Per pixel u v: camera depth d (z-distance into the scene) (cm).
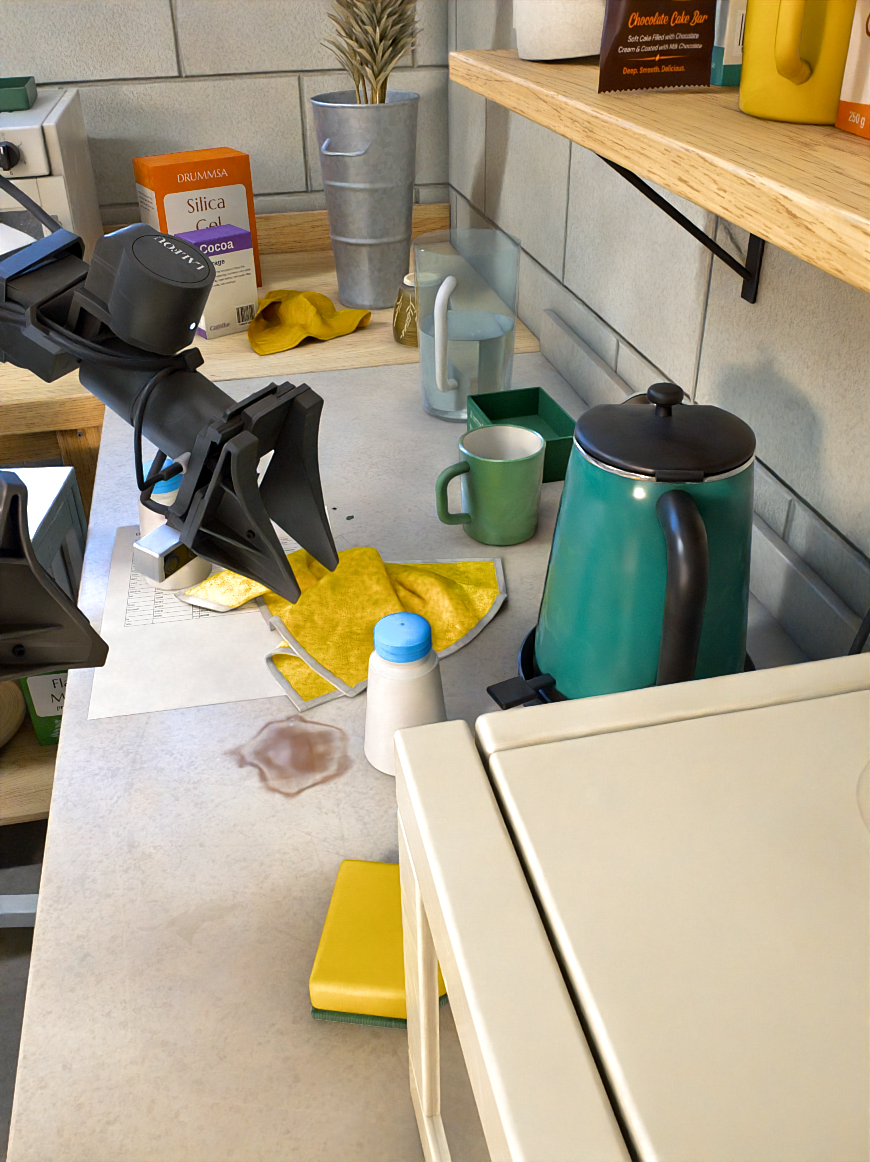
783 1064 25.2
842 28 44.2
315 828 66.2
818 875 30.3
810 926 28.7
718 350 92.4
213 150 159.3
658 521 63.0
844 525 76.3
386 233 149.6
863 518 73.8
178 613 87.1
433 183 185.4
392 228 149.6
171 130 171.0
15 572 47.0
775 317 82.0
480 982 27.6
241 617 86.5
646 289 106.2
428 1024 40.2
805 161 39.5
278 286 167.3
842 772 34.0
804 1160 23.2
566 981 28.5
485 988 27.4
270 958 57.7
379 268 152.4
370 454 113.1
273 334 146.9
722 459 62.2
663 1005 26.7
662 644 60.1
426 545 96.4
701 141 43.3
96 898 61.4
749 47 47.6
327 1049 52.9
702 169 41.2
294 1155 48.2
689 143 42.9
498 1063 25.6
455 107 173.9
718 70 58.9
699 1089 24.7
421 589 87.9
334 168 144.8
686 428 64.9
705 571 57.4
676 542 57.8
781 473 84.3
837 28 44.3
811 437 79.1
